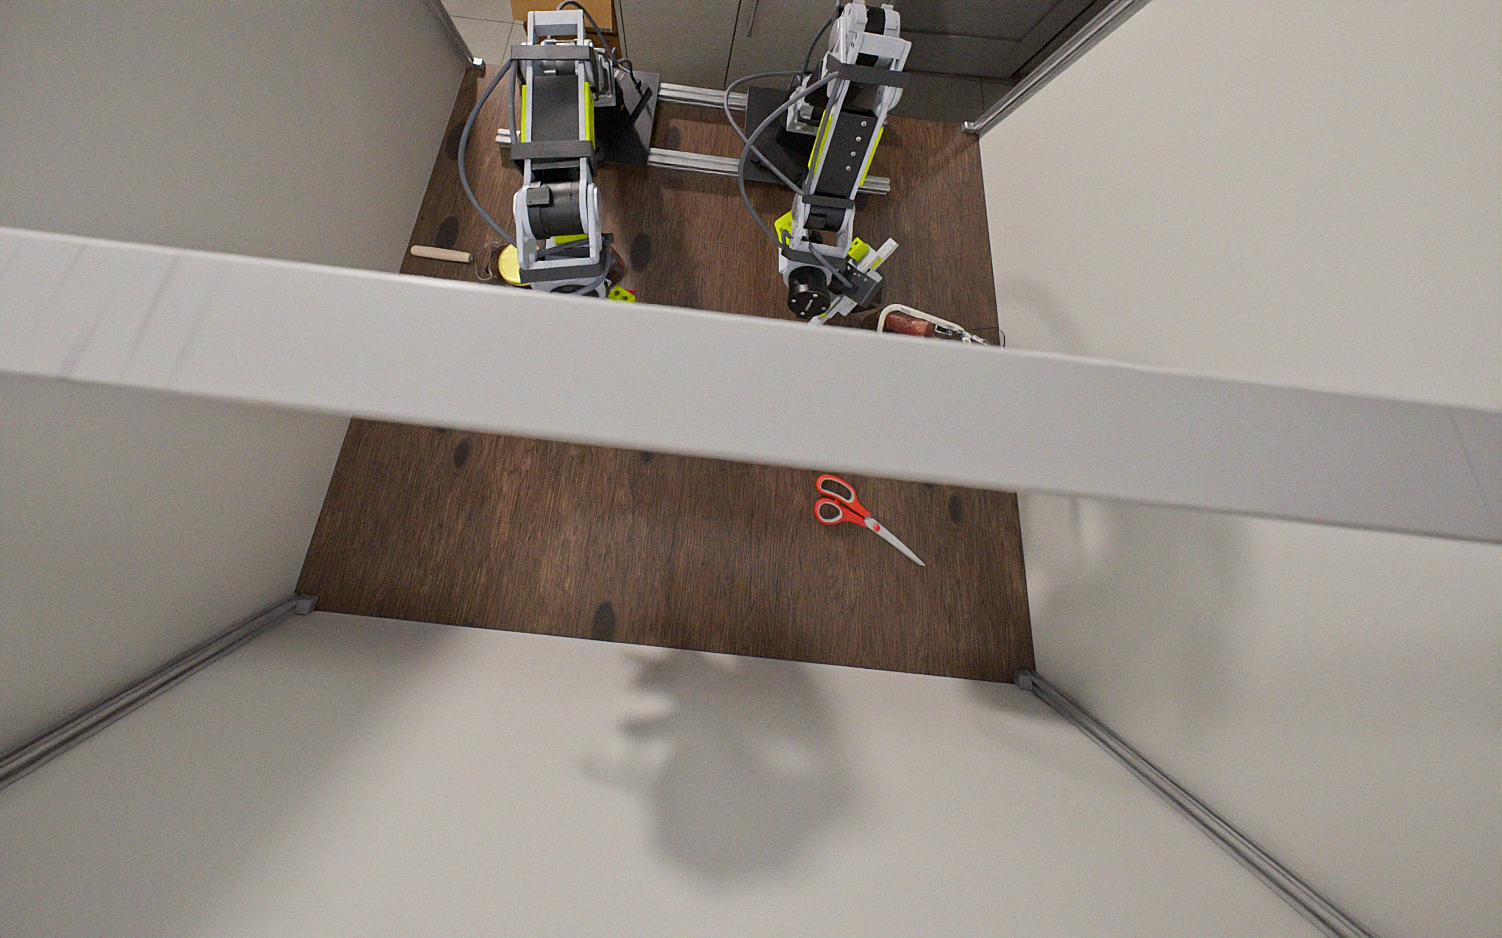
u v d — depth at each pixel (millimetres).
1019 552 798
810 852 421
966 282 951
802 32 1605
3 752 404
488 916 343
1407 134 421
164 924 317
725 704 609
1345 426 129
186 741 461
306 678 567
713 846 416
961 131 1070
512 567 747
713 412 121
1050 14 1871
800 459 118
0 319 118
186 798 404
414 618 719
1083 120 780
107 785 408
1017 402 126
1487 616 353
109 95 425
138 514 490
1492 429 131
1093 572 668
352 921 331
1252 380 133
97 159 422
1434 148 405
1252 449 126
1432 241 400
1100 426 125
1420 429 130
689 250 938
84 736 448
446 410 117
